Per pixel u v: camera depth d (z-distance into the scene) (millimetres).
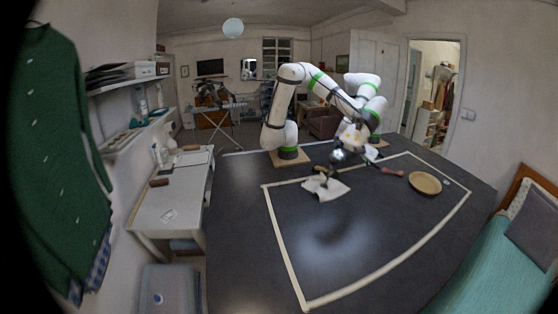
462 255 373
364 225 650
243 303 330
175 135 3508
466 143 1262
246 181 937
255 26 3837
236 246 540
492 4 538
